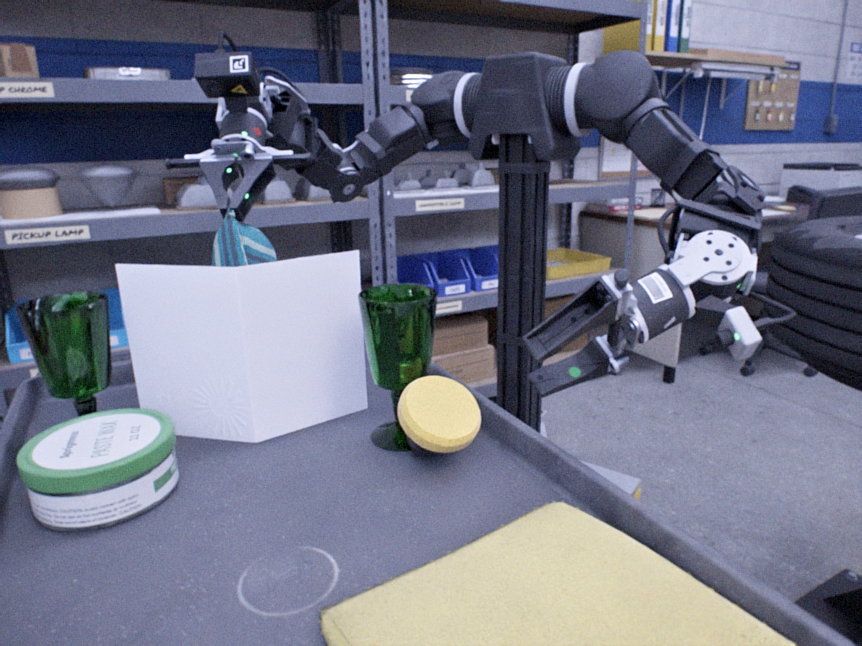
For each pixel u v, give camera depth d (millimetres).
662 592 346
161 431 499
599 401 2582
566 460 483
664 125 747
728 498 1868
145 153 2090
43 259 2018
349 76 2369
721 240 535
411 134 965
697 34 3212
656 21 2649
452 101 939
